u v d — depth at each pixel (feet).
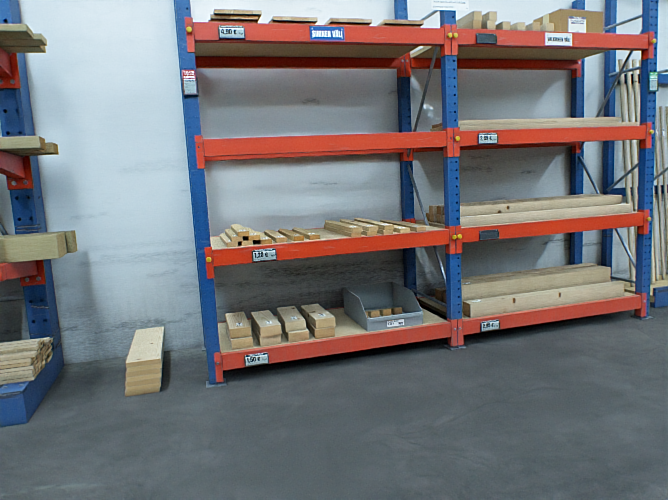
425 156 10.535
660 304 10.691
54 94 8.585
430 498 4.886
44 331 8.436
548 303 9.467
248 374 8.233
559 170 11.449
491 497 4.849
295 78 9.637
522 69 10.718
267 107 9.561
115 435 6.438
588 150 11.596
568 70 11.210
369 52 9.274
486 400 6.875
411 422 6.386
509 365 8.033
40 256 7.182
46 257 7.203
